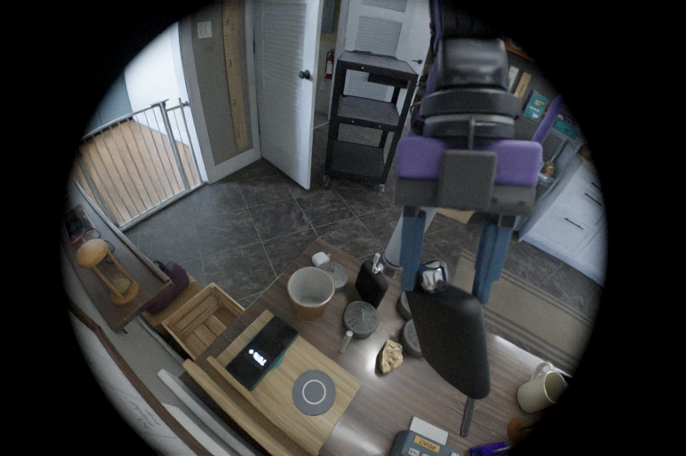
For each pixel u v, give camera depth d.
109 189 1.914
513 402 0.477
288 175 2.307
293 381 0.459
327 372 0.479
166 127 1.542
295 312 0.544
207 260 1.548
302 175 2.136
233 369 0.445
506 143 0.139
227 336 0.519
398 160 0.172
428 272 0.204
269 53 1.695
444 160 0.140
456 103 0.136
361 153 2.422
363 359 0.522
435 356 0.239
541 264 1.917
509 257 1.923
